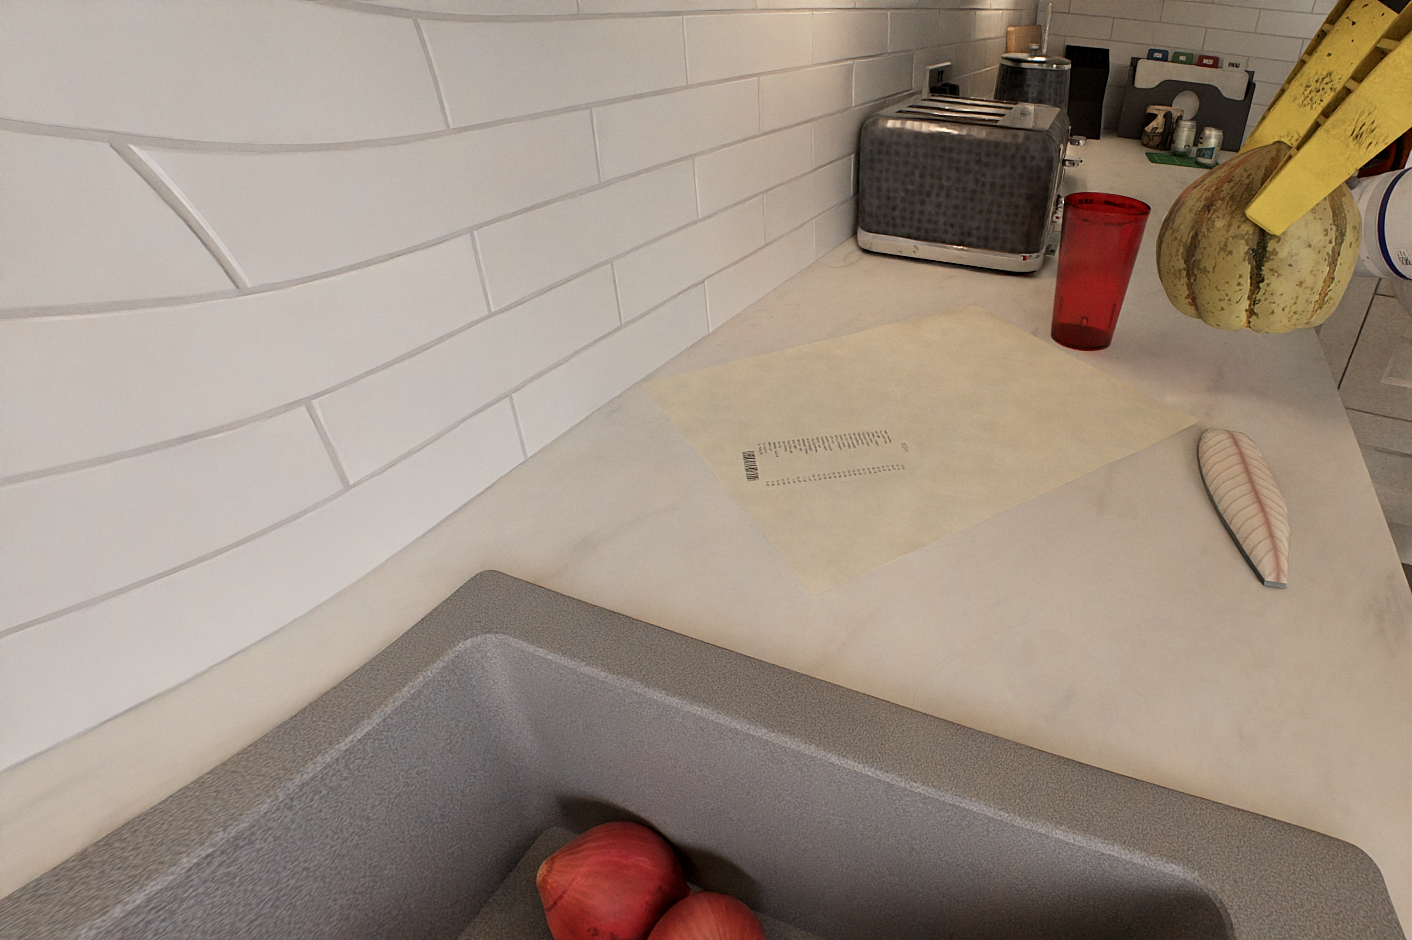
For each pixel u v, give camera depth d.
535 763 0.454
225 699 0.370
